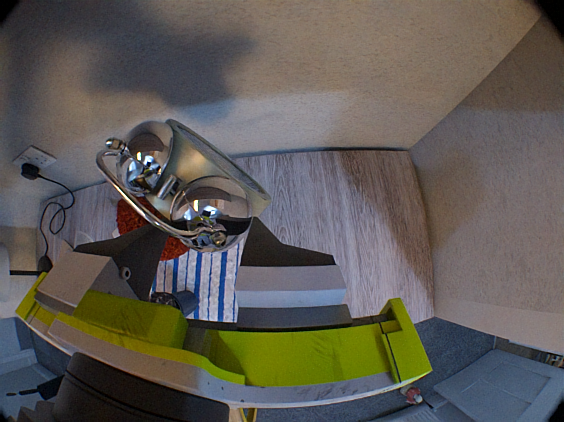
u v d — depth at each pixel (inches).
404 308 2.45
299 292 2.42
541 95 3.00
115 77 6.72
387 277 14.99
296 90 10.43
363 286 14.90
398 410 37.04
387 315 2.72
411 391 34.80
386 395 38.72
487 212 9.21
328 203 16.22
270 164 16.91
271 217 16.04
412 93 9.99
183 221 3.87
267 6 5.17
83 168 14.00
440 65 7.12
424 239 15.53
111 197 16.59
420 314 14.23
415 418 29.22
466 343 40.20
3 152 6.08
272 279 2.56
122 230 10.62
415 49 6.58
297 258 3.04
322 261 2.98
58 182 14.75
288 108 12.06
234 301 14.65
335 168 16.80
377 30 6.01
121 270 2.86
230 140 15.18
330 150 18.22
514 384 16.91
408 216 15.95
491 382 24.25
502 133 6.83
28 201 14.71
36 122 6.30
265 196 5.96
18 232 12.66
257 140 15.66
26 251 13.83
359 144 17.17
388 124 13.83
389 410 37.34
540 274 4.60
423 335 42.07
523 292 5.69
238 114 12.17
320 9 5.31
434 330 42.14
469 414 19.48
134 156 3.52
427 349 41.06
